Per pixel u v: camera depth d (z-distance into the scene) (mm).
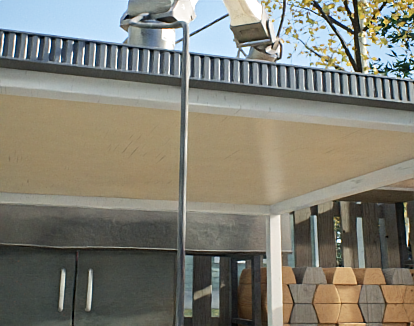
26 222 1744
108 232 1805
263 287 2418
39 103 839
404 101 792
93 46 683
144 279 1860
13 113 888
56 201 1658
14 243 1721
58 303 1768
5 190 1594
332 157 1172
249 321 2398
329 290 2429
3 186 1531
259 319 2347
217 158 1187
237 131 982
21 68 675
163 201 1750
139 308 1831
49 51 666
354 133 991
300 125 944
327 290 2427
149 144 1075
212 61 727
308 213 2975
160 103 742
